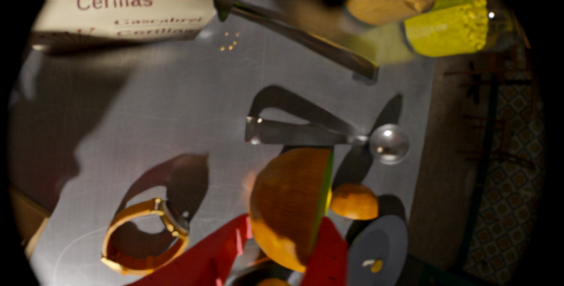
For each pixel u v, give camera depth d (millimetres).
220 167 219
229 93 215
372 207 258
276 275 269
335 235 93
